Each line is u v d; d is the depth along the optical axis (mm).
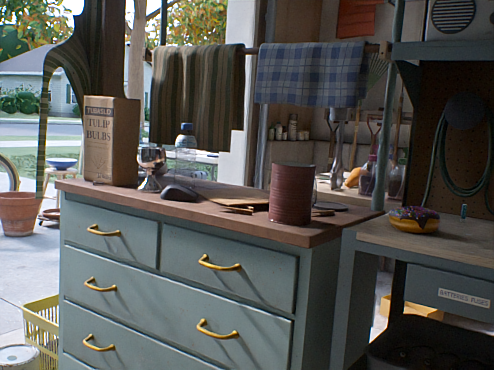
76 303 1578
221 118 1577
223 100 1568
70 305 1584
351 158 3733
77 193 1493
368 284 1390
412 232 1036
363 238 1017
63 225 1580
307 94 1399
